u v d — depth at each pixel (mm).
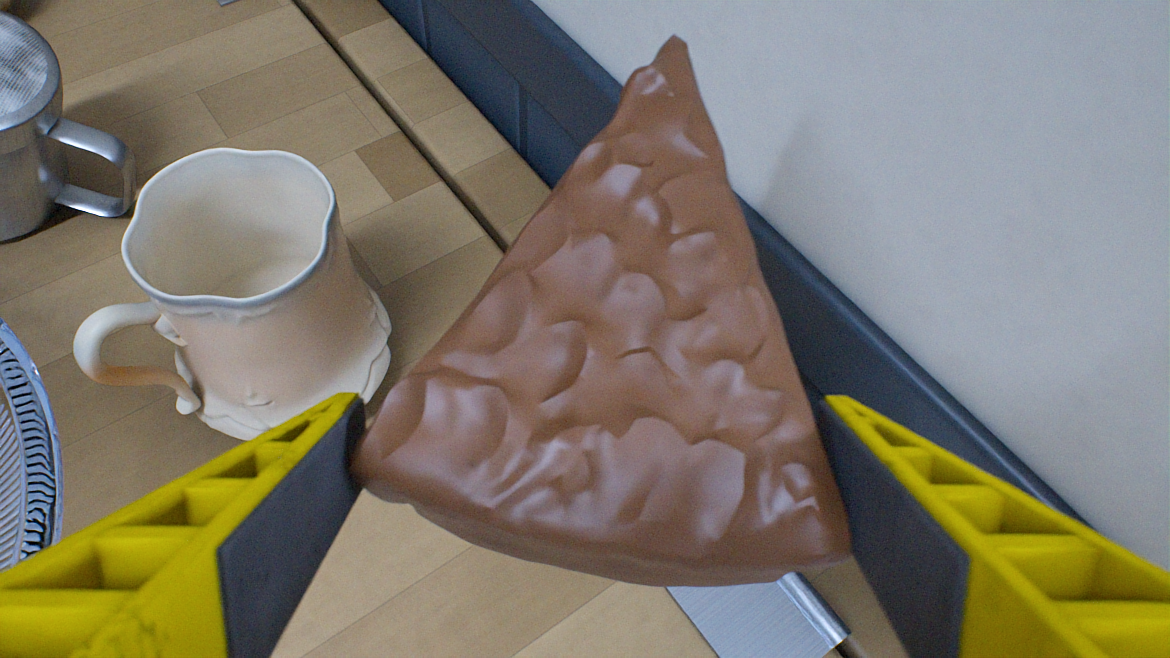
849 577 322
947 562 101
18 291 377
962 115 213
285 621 119
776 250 294
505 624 307
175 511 114
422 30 487
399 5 497
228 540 101
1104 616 83
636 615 311
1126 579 94
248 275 359
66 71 456
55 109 352
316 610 307
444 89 461
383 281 389
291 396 312
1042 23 185
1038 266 216
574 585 316
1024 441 249
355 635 302
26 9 483
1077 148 192
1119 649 84
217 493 115
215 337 282
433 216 411
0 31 343
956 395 263
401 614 307
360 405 158
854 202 260
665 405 141
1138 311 199
